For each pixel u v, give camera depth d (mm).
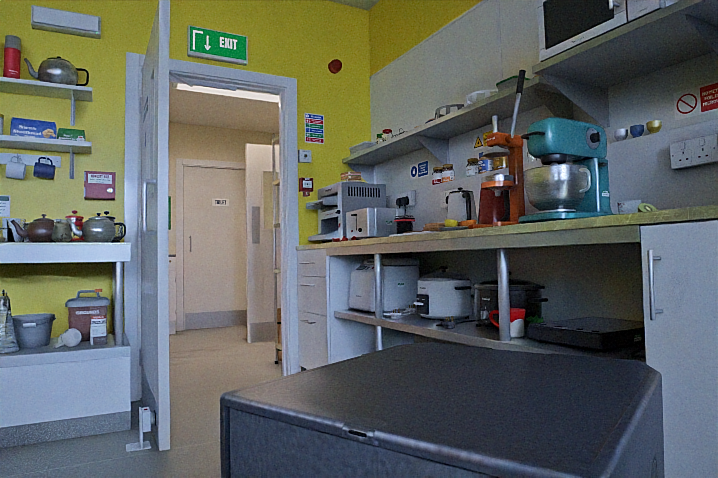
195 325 5881
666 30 1454
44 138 2509
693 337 1104
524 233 1557
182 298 5815
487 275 2574
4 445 2085
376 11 3617
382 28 3540
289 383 856
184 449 2067
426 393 775
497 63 2513
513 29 2414
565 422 620
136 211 2871
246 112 5561
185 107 5325
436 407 700
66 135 2616
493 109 2302
